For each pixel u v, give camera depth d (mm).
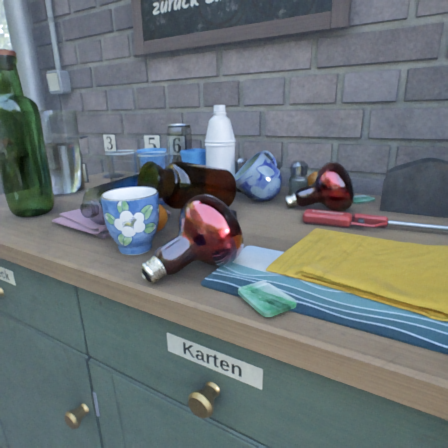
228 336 334
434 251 430
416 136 708
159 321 422
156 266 379
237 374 377
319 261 411
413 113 700
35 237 545
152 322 429
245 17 803
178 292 370
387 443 305
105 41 1067
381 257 421
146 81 1029
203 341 391
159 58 978
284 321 315
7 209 712
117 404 531
